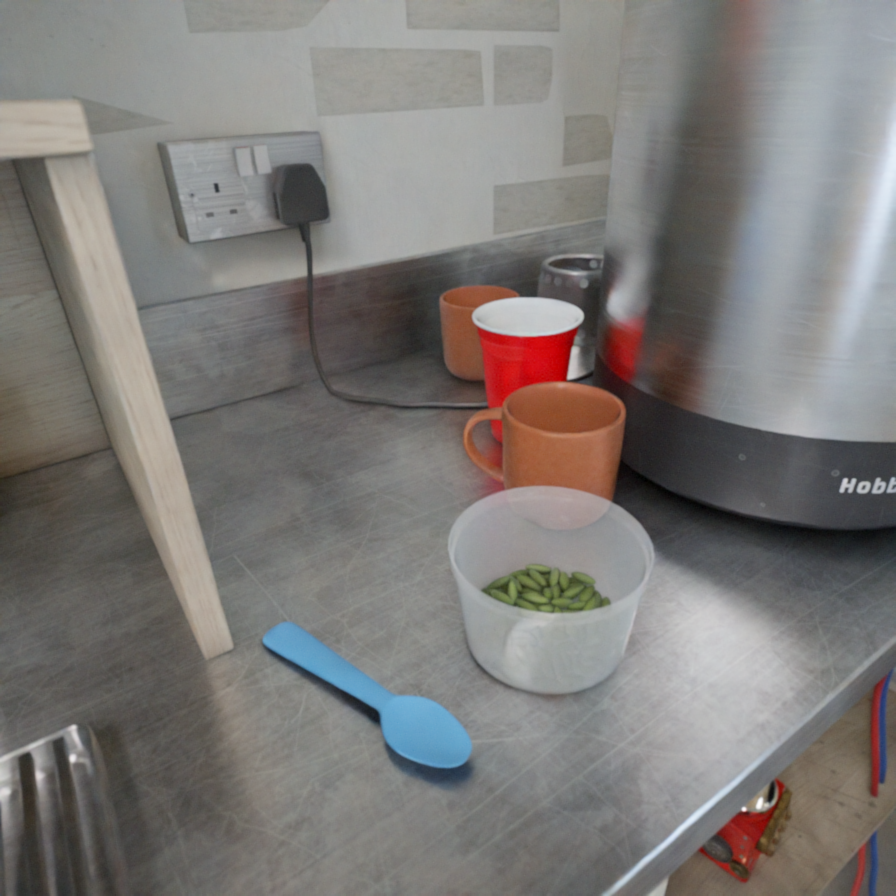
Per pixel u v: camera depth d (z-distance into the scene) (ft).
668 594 1.394
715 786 1.017
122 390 0.980
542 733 1.110
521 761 1.066
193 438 2.095
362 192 2.329
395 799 1.017
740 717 1.124
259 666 1.261
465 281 2.677
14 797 1.029
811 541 1.532
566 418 1.700
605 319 1.775
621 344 1.687
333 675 1.198
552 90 2.607
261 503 1.754
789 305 1.306
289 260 2.279
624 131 1.525
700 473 1.585
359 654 1.278
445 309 2.290
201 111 1.944
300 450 2.001
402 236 2.491
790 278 1.283
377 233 2.427
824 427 1.391
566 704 1.160
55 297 1.801
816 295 1.274
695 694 1.169
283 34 1.984
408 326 2.607
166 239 2.030
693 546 1.532
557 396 1.674
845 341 1.294
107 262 0.900
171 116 1.905
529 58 2.489
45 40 1.681
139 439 1.024
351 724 1.139
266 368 2.335
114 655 1.298
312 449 2.004
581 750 1.080
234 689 1.214
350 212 2.334
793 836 3.113
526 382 1.818
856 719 3.656
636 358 1.634
